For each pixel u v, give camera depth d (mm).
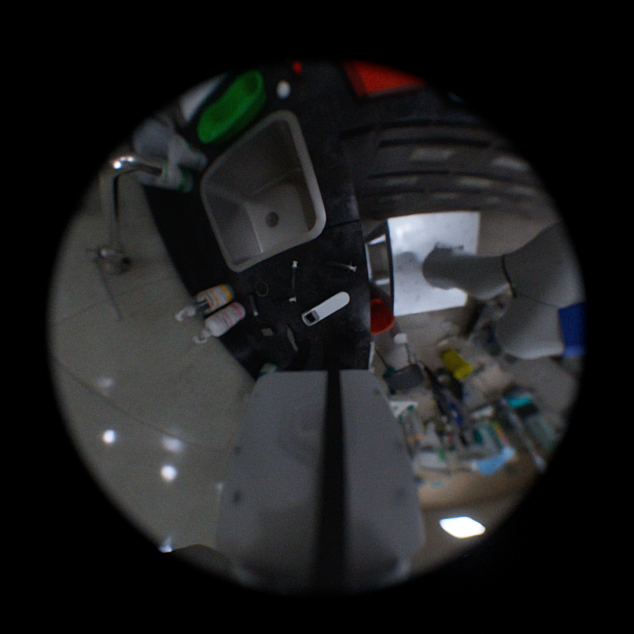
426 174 187
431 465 2142
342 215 184
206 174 129
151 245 143
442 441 2033
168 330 207
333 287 283
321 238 220
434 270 270
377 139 100
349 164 190
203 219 210
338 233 208
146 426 104
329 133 83
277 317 376
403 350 1362
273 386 73
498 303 529
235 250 294
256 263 278
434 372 1487
